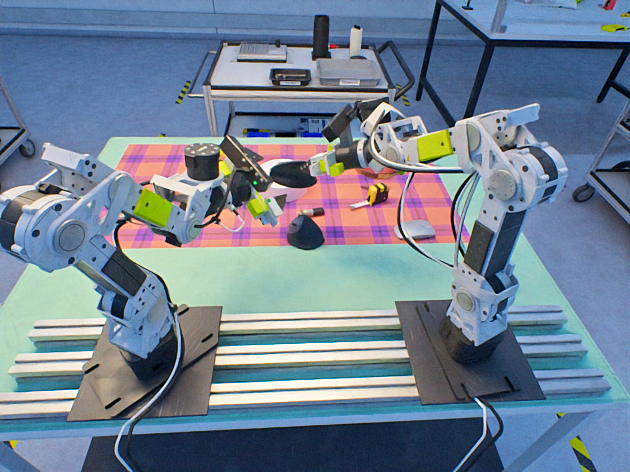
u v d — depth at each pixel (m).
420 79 3.572
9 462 0.817
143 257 0.983
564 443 0.919
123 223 0.631
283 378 0.762
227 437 1.234
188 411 0.663
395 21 4.744
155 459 1.181
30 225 0.405
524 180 0.510
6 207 0.416
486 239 0.591
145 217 0.553
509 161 0.518
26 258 0.418
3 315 0.844
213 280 0.936
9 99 2.488
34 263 0.424
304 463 1.187
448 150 0.603
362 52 1.928
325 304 0.896
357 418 0.725
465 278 0.655
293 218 1.113
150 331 0.637
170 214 0.601
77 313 0.854
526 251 1.049
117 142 1.384
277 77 1.630
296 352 0.766
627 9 2.850
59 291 0.896
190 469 1.165
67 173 0.487
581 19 2.590
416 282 0.955
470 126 0.546
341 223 1.105
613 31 2.382
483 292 0.632
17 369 0.713
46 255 0.428
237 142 0.747
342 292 0.924
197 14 4.600
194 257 0.989
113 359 0.717
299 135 2.032
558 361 0.807
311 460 1.194
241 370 0.754
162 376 0.696
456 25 4.804
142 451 1.196
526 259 1.027
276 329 0.799
